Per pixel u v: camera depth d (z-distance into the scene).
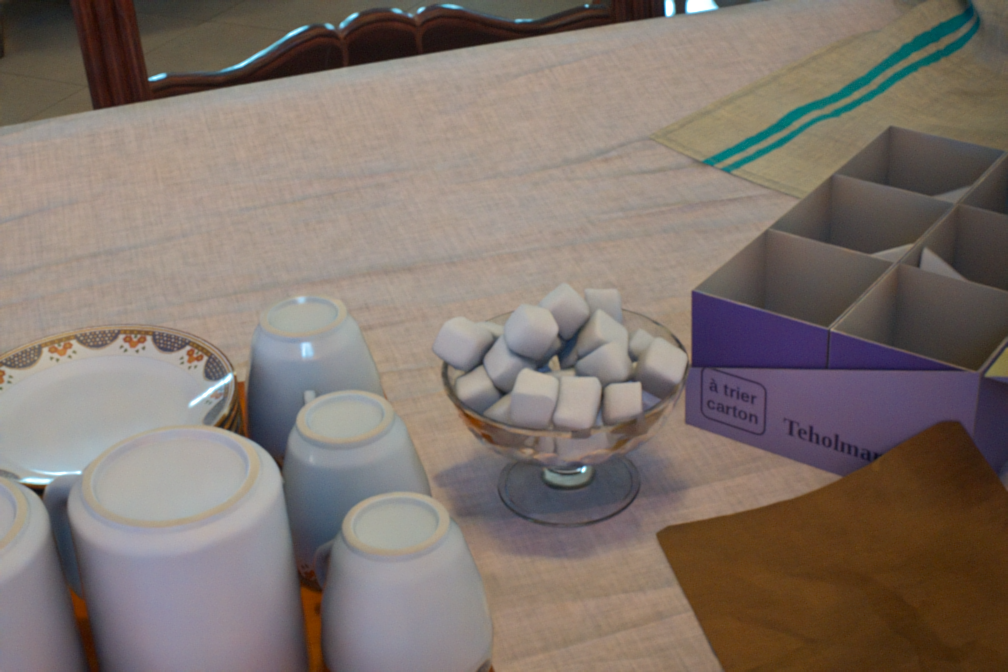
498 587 0.664
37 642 0.545
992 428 0.662
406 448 0.635
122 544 0.538
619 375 0.665
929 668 0.583
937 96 1.039
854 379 0.676
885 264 0.726
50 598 0.550
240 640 0.554
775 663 0.599
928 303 0.717
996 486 0.644
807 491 0.694
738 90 1.069
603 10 1.264
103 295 0.929
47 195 1.034
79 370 0.739
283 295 0.907
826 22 1.134
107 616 0.557
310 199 1.005
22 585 0.536
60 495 0.603
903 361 0.658
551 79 1.098
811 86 1.064
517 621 0.644
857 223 0.810
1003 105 1.017
